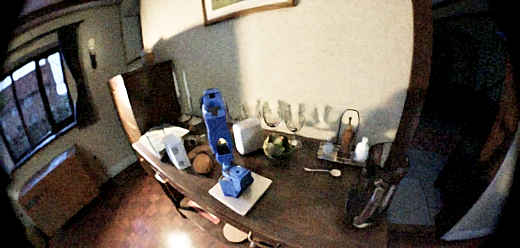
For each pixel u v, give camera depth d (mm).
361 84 500
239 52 701
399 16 309
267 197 426
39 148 463
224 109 387
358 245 240
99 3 831
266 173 518
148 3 862
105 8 967
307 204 386
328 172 483
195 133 814
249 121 599
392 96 447
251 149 615
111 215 945
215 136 393
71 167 717
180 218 1086
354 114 562
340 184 427
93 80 1135
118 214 984
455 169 579
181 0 711
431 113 2237
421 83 350
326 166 511
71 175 705
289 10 508
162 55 1019
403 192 978
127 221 944
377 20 364
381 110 492
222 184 446
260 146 633
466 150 934
